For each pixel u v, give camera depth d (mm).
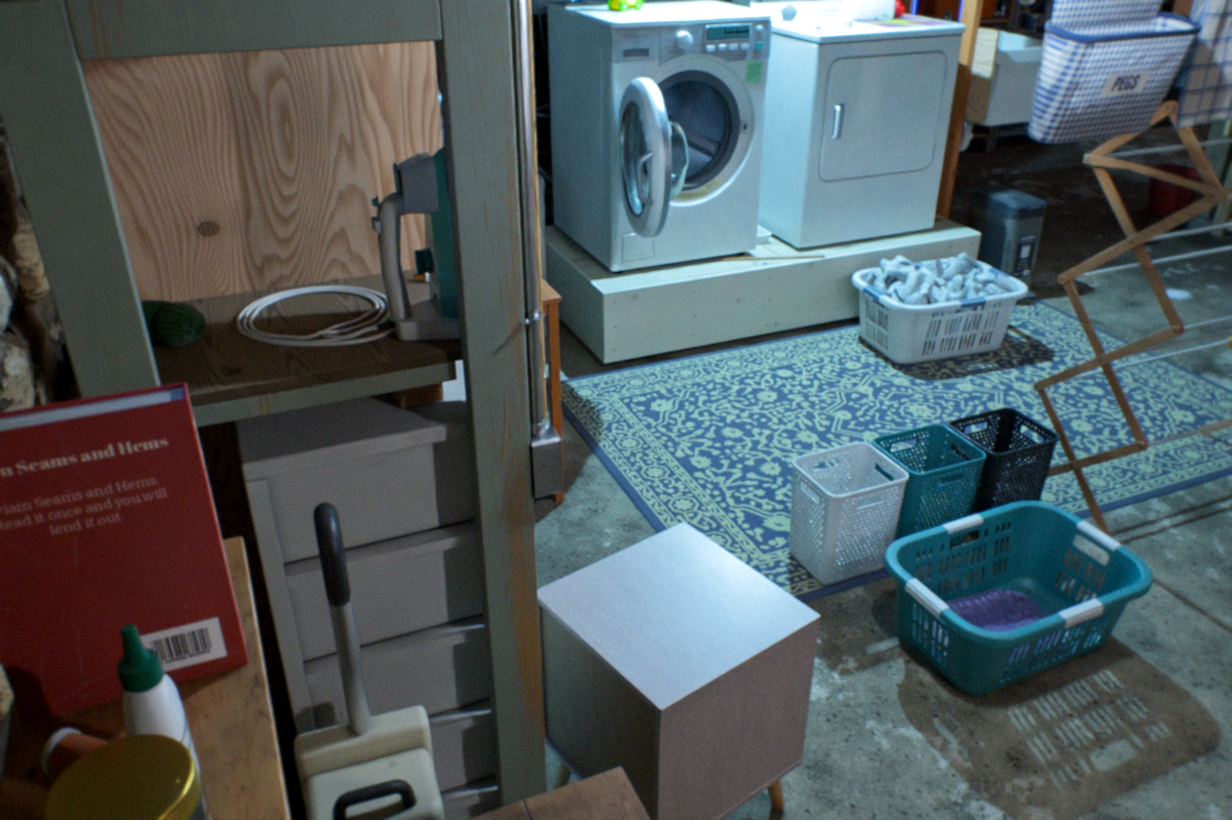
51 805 510
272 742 677
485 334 1422
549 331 2945
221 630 723
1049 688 2498
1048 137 1751
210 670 734
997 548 2787
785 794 2207
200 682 728
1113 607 2424
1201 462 3458
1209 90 1870
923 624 2523
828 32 3969
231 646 732
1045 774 2258
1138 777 2251
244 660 742
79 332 1200
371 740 1496
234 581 832
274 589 1527
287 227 1639
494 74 1266
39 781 648
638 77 3747
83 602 670
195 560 690
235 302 1616
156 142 1506
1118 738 2353
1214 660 2589
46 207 1128
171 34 1104
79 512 643
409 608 1683
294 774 2147
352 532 1574
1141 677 2533
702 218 4129
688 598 1950
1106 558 2977
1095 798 2199
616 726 1865
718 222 4169
